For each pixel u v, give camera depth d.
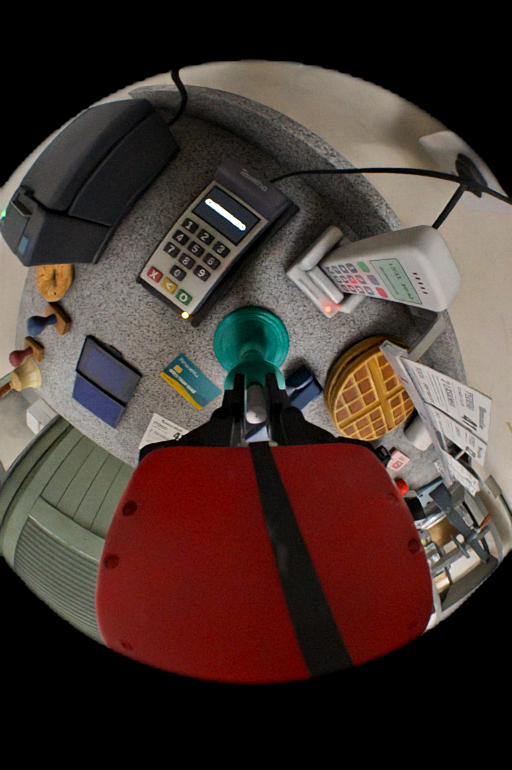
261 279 0.226
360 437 0.296
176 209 0.182
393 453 0.368
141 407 0.302
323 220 0.194
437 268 0.066
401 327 0.255
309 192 0.178
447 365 0.233
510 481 0.190
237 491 0.052
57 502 0.585
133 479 0.055
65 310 0.222
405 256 0.074
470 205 0.056
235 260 0.186
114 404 0.284
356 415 0.280
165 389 0.288
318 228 0.199
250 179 0.132
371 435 0.298
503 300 0.108
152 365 0.270
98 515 0.729
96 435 0.332
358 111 0.060
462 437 0.139
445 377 0.109
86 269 0.201
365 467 0.060
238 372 0.147
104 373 0.265
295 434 0.087
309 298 0.228
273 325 0.244
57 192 0.065
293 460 0.065
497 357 0.173
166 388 0.287
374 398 0.265
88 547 0.539
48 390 0.283
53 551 0.363
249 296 0.235
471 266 0.134
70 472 0.767
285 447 0.072
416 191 0.122
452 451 0.420
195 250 0.170
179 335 0.253
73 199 0.089
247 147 0.148
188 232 0.164
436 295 0.075
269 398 0.112
